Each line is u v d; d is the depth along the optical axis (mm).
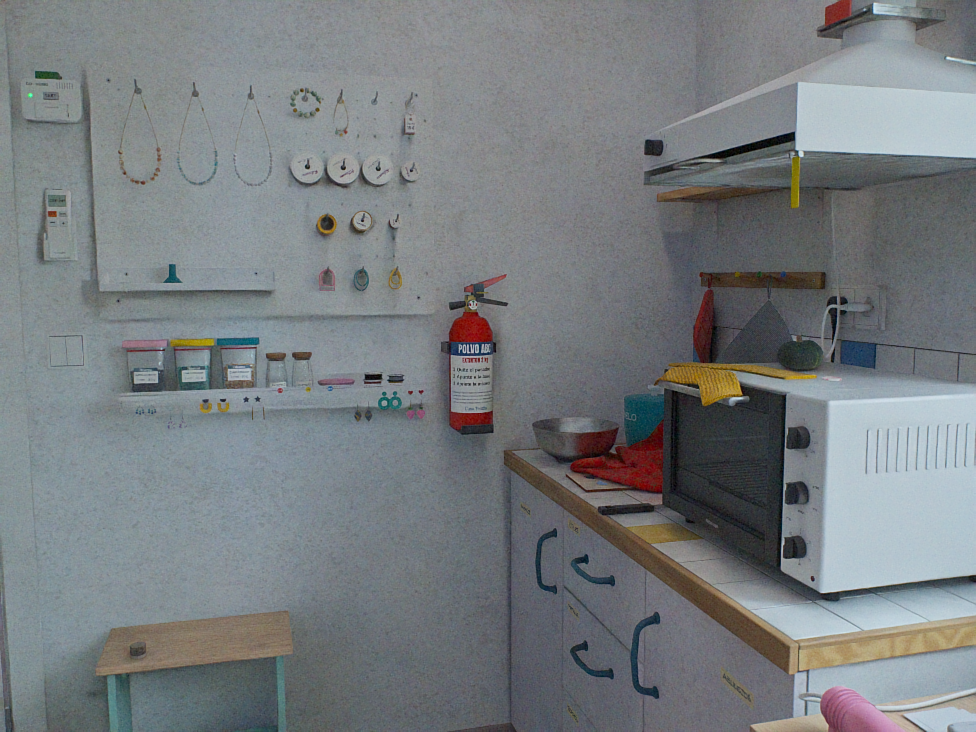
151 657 1838
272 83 1978
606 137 2229
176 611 2061
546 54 2166
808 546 1166
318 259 2044
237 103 1962
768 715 1115
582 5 2178
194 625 2008
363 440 2139
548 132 2187
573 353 2264
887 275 1615
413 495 2187
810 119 1104
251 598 2105
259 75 1969
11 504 1931
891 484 1156
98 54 1899
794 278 1825
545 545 1964
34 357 1925
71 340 1924
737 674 1186
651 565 1399
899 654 1085
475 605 2260
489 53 2128
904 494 1164
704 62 2232
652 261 2297
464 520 2229
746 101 1208
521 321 2217
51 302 1923
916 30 1382
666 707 1398
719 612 1196
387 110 2052
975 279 1418
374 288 2085
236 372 1981
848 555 1149
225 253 1987
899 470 1156
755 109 1188
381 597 2191
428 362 2164
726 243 2158
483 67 2128
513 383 2228
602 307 2272
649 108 2253
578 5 2176
